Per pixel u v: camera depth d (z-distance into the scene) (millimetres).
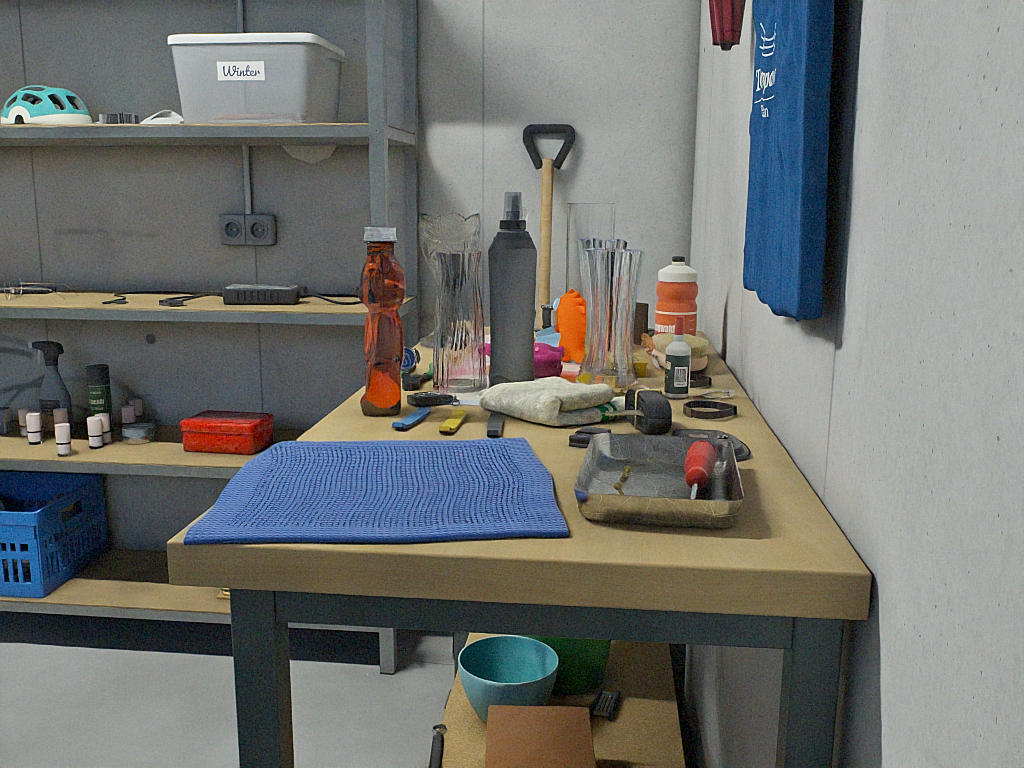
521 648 1818
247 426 2373
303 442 1099
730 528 840
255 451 2400
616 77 2401
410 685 2304
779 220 974
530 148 2421
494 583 776
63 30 2527
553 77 2417
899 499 694
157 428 2659
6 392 2751
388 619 830
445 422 1202
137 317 2246
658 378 1524
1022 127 503
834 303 906
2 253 2668
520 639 1816
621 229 2474
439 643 2521
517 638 1817
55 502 2490
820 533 829
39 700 2222
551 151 2454
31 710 2178
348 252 2562
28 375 2733
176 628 2596
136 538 2798
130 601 2434
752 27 1477
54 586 2494
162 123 2365
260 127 2127
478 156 2476
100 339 2687
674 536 820
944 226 616
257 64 2158
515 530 815
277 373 2651
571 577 768
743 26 1578
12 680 2312
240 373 2663
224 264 2606
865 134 811
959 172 592
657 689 1865
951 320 599
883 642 722
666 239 2466
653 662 1972
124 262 2635
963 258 582
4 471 2760
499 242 1336
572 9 2380
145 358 2684
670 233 2462
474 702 1692
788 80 906
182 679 2324
